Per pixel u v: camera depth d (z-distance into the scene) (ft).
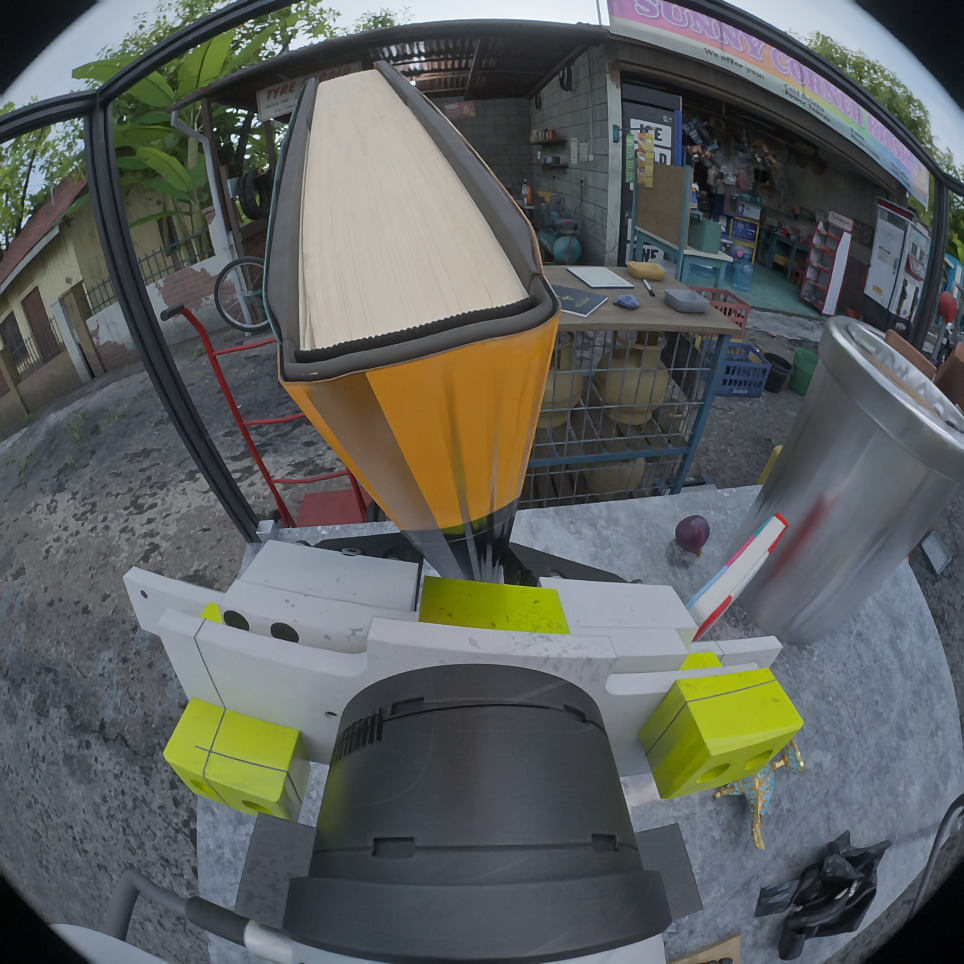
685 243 7.162
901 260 7.090
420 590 1.846
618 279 3.717
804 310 12.455
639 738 0.258
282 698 0.229
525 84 11.426
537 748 0.165
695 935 0.570
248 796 0.185
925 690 0.923
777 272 17.069
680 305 3.104
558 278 3.799
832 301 11.512
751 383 7.517
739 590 1.008
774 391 7.654
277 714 0.237
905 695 0.981
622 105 7.160
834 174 9.682
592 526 2.042
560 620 0.245
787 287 14.838
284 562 0.308
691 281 13.470
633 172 7.794
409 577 0.323
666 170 6.744
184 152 10.905
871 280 9.393
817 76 3.184
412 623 0.223
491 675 0.206
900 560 0.896
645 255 10.742
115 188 0.713
